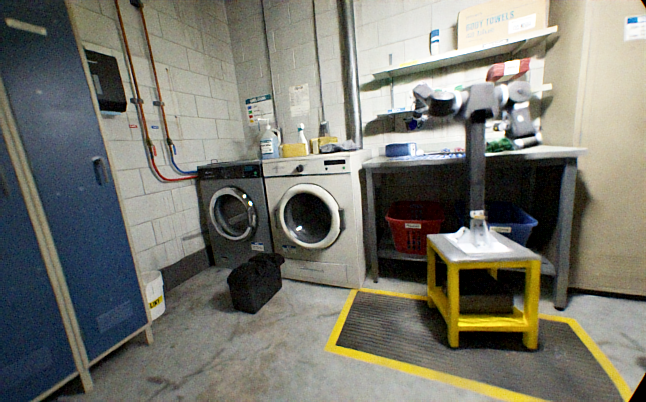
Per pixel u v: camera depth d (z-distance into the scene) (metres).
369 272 1.960
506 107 1.108
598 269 1.411
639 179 1.272
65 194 1.091
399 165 1.538
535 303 1.083
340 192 1.623
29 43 1.009
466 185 1.209
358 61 2.152
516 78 1.670
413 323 1.364
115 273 1.254
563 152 1.205
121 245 1.279
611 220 1.347
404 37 1.970
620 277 1.379
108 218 1.230
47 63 1.053
